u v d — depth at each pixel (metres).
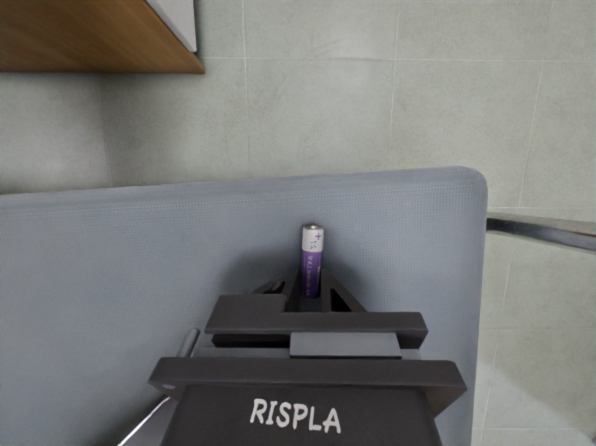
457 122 0.581
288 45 0.548
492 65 0.559
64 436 0.170
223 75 0.558
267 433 0.060
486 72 0.562
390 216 0.144
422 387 0.064
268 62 0.554
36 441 0.171
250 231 0.145
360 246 0.147
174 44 0.443
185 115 0.572
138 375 0.162
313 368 0.069
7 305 0.152
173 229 0.145
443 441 0.174
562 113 0.579
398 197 0.142
